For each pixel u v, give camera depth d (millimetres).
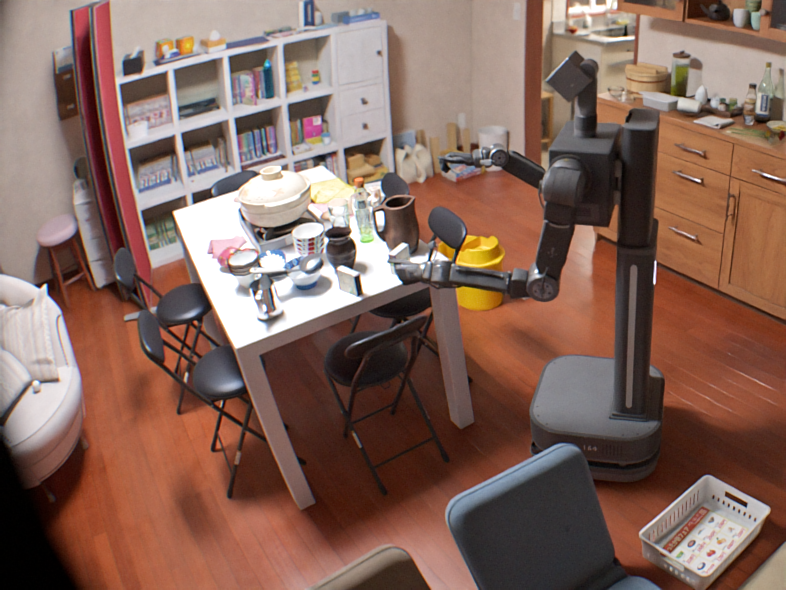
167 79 2814
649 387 2260
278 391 2277
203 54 2916
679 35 3516
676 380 2704
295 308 1703
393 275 1948
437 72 4621
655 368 2377
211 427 1980
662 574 1781
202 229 2056
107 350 2175
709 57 3431
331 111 3792
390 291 1885
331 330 2730
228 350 1812
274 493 1786
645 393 2091
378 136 4065
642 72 3448
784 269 2990
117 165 2301
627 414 2101
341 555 1632
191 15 2964
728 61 3362
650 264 1892
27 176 2226
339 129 3808
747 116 3122
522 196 4315
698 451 2318
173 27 2885
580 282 3376
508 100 4644
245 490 1755
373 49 3833
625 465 2084
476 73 4828
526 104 4509
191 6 2944
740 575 1791
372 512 1832
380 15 4083
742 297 3184
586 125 1809
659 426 2090
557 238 1727
